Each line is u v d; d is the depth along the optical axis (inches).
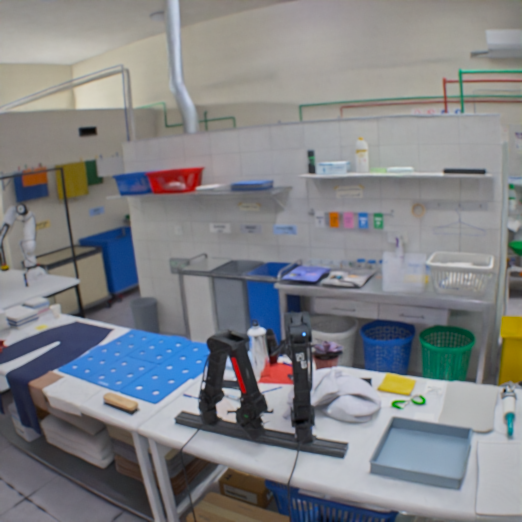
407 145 124.38
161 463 68.30
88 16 202.87
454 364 125.79
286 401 71.55
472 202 118.88
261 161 148.54
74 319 115.19
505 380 111.50
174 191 152.87
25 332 107.62
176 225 171.19
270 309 140.38
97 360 89.89
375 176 122.93
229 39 242.09
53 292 144.05
